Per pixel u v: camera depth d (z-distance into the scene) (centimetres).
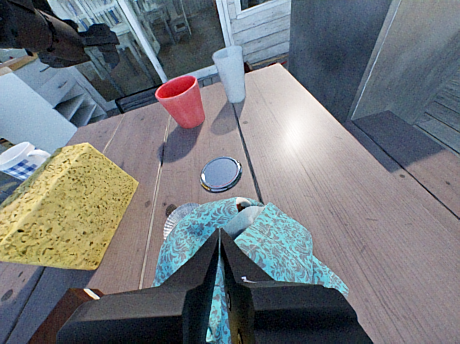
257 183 28.3
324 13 73.0
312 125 33.4
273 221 19.4
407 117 101.6
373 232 19.9
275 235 17.0
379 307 16.1
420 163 54.6
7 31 20.4
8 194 128.2
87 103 219.4
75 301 19.2
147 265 24.0
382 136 64.4
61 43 25.7
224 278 9.1
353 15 62.1
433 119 116.2
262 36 227.9
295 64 105.9
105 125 57.3
